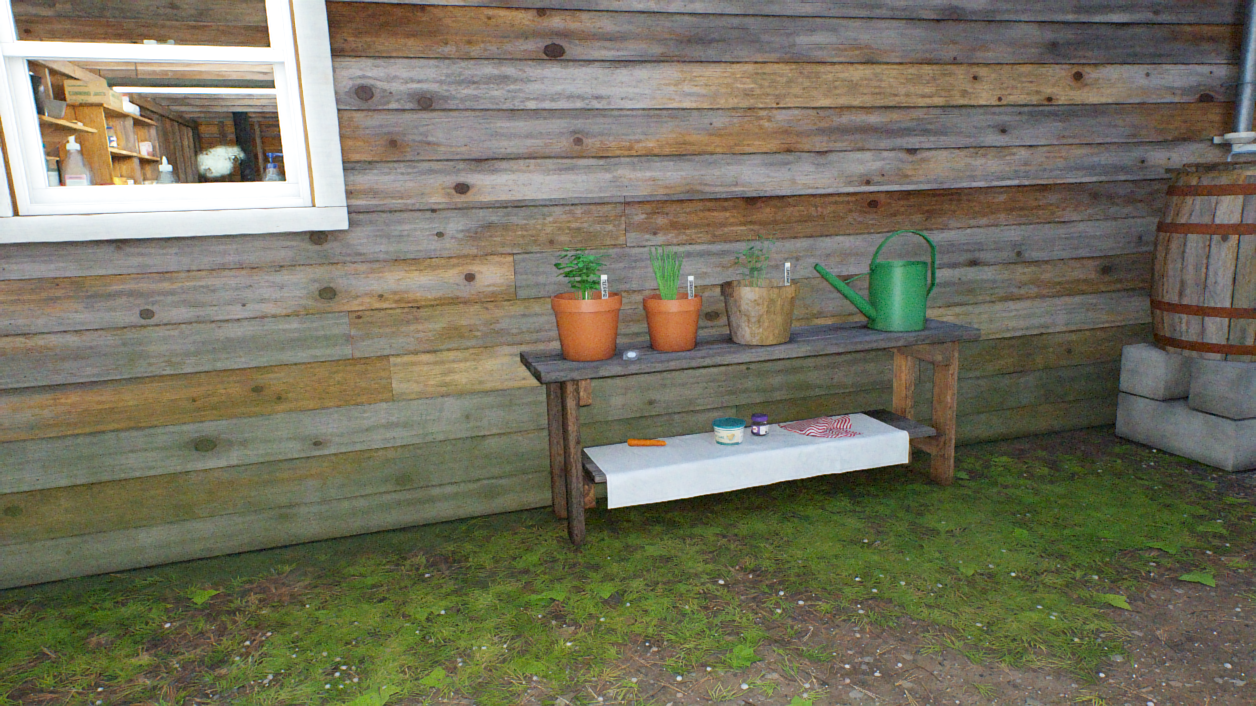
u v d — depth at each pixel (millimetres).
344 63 2513
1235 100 3527
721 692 1825
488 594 2310
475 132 2661
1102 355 3616
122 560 2565
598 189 2813
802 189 3044
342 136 2544
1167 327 3255
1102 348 3611
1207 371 3114
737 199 2980
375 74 2543
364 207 2596
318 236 2574
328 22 2481
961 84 3171
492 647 2038
